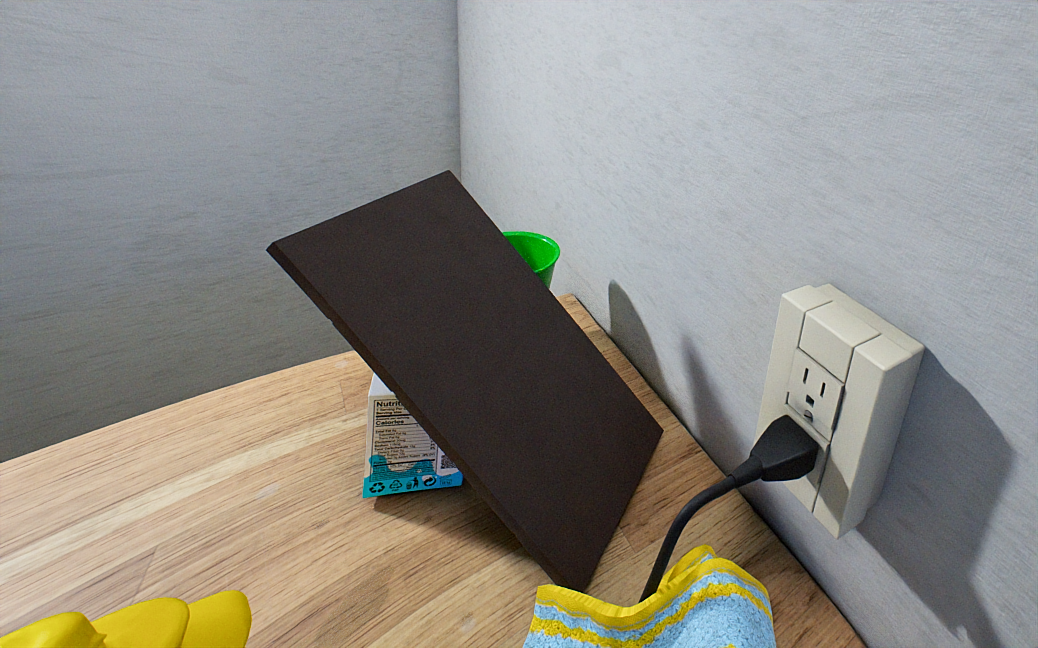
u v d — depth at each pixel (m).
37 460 0.433
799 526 0.392
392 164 0.928
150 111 0.745
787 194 0.364
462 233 0.424
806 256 0.357
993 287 0.265
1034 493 0.261
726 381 0.441
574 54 0.590
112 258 0.781
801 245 0.360
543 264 0.557
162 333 0.835
